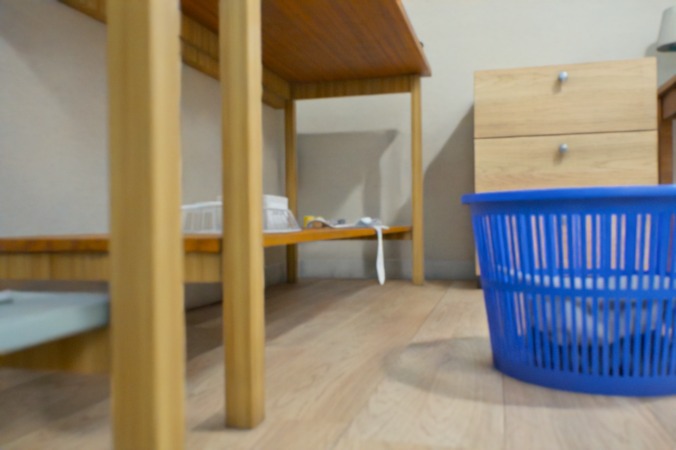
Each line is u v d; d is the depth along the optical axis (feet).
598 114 6.669
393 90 7.921
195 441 2.306
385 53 6.835
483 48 8.447
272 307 5.962
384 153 8.824
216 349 3.992
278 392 2.964
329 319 5.178
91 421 2.561
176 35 1.521
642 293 2.745
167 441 1.460
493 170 6.965
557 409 2.641
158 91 1.437
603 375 2.831
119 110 1.438
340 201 9.003
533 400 2.777
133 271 1.432
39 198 4.004
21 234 3.849
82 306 1.388
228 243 2.440
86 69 4.476
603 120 6.656
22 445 2.291
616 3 7.998
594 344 2.825
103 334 1.493
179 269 1.523
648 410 2.612
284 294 7.031
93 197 4.538
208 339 4.341
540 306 3.185
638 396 2.814
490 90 6.966
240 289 2.428
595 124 6.678
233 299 2.436
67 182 4.266
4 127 3.726
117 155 1.440
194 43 5.648
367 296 6.741
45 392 3.013
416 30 8.687
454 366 3.445
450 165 8.579
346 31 6.030
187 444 2.275
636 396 2.814
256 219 2.470
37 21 4.003
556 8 8.193
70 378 3.283
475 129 7.014
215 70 6.213
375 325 4.845
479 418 2.534
